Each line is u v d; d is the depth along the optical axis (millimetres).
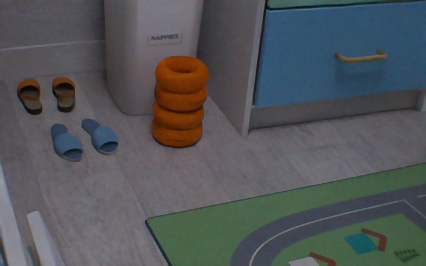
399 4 1744
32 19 1903
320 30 1696
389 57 1820
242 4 1692
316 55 1730
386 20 1754
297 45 1694
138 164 1659
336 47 1740
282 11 1630
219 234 1460
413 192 1645
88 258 1374
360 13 1714
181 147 1736
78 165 1635
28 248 819
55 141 1669
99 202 1526
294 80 1745
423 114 1985
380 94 1903
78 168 1625
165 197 1561
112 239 1427
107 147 1691
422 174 1713
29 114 1808
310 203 1576
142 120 1829
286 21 1647
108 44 1855
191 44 1786
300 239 1467
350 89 1827
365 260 1427
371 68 1817
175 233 1451
